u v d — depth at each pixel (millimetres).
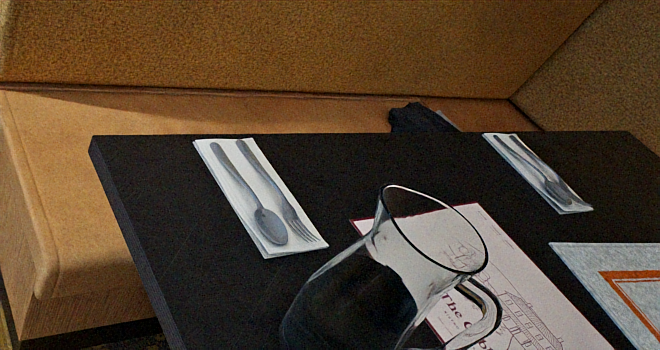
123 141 733
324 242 718
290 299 639
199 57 1342
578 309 799
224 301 606
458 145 1026
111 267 1024
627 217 1046
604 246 939
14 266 1164
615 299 842
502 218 903
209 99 1443
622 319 813
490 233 860
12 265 1179
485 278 779
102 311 1214
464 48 1686
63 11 1115
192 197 702
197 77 1395
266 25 1336
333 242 730
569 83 1872
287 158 825
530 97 1989
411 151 956
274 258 675
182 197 696
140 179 694
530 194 987
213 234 670
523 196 974
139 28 1212
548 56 1895
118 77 1305
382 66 1618
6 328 1327
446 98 1914
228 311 599
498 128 1888
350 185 830
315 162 841
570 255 885
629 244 971
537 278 819
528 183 1013
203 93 1451
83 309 1176
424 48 1618
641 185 1166
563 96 1893
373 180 858
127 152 721
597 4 1756
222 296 610
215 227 679
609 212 1037
